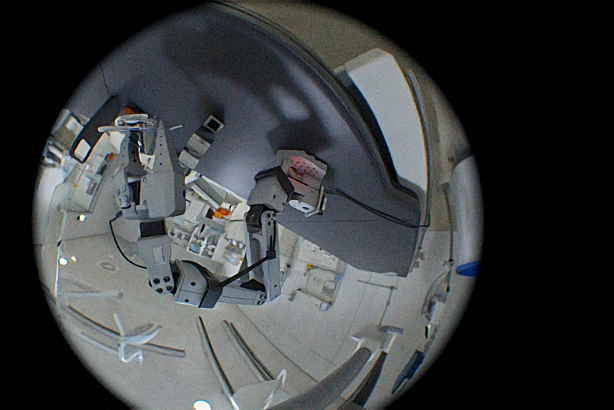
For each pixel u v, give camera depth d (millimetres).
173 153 111
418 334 636
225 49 76
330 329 1795
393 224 266
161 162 100
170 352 1203
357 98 155
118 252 3274
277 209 189
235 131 215
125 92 124
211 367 1306
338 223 419
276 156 225
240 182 411
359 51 241
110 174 2895
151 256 97
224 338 2221
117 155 2908
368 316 1425
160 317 1926
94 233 2896
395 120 109
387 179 184
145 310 1842
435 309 323
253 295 174
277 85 114
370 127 152
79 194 3196
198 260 6647
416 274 1085
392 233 306
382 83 75
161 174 96
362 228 374
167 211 101
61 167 790
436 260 865
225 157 307
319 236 645
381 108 109
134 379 472
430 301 465
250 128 199
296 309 2564
